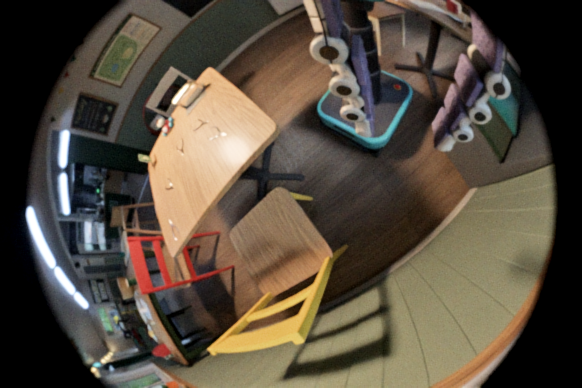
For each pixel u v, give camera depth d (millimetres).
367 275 945
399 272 724
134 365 568
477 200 512
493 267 182
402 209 892
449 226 643
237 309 1345
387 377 183
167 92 1357
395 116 716
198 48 1261
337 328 613
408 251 852
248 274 1306
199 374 528
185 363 641
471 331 111
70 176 1677
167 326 821
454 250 450
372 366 258
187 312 1732
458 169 709
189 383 394
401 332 323
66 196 1449
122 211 1170
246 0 886
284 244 696
